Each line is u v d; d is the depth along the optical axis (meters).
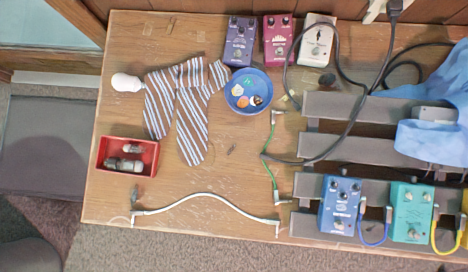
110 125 0.690
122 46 0.711
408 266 1.352
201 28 0.704
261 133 0.665
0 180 1.520
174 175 0.666
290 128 0.662
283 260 1.390
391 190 0.574
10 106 1.565
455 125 0.535
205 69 0.678
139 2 0.689
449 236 0.580
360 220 0.564
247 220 0.644
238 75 0.675
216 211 0.651
